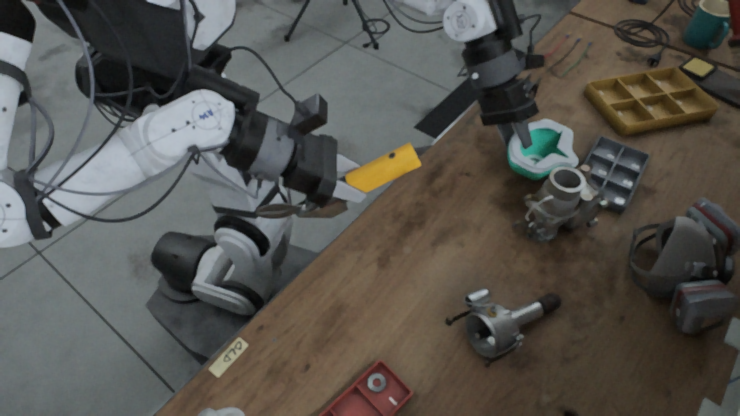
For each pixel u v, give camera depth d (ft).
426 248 2.708
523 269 2.619
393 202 2.919
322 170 2.281
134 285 5.861
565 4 9.941
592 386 2.224
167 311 5.026
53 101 8.065
